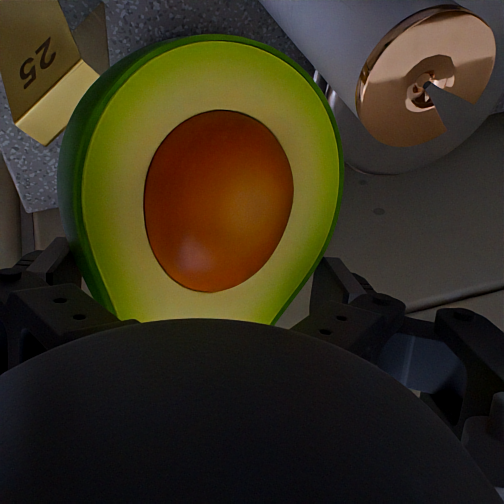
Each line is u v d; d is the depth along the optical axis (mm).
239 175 144
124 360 54
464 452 60
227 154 144
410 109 274
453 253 468
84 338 61
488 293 439
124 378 50
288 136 164
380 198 523
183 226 147
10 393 55
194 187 144
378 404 54
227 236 147
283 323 423
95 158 148
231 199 144
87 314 110
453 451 56
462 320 141
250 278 172
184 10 409
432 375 143
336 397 51
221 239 147
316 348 60
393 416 53
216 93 154
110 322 107
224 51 152
